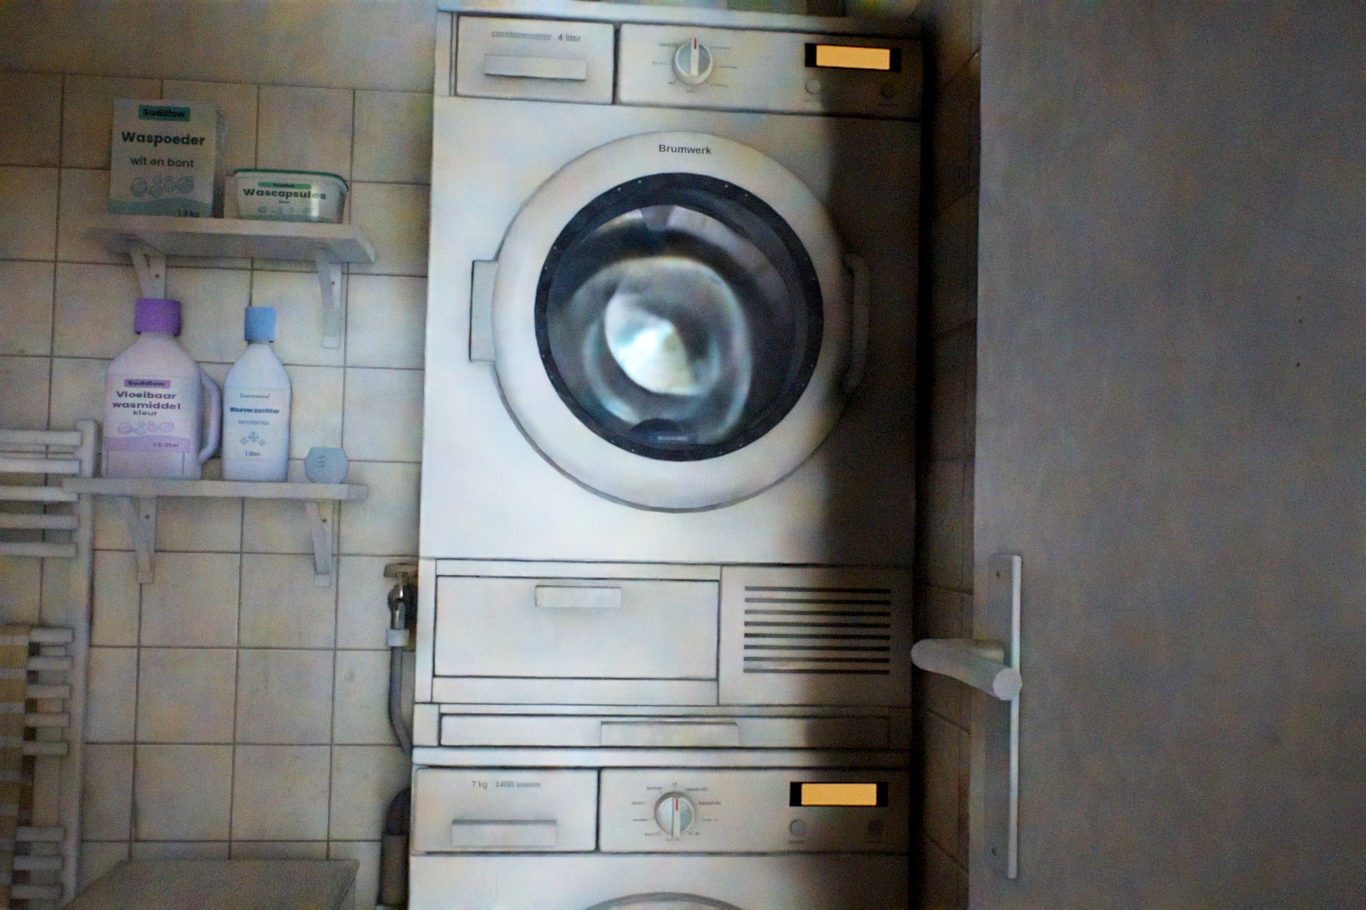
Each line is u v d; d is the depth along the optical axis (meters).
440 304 1.626
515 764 1.613
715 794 1.632
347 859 2.166
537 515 1.628
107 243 2.088
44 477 2.142
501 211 1.637
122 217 1.976
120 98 2.053
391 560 2.192
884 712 1.659
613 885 1.620
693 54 1.631
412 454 2.202
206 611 2.159
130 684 2.143
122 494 1.995
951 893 1.534
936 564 1.630
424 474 1.616
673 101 1.661
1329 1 0.540
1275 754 0.560
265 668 2.165
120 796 2.135
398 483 2.198
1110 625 0.703
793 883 1.642
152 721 2.144
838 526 1.664
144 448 2.021
